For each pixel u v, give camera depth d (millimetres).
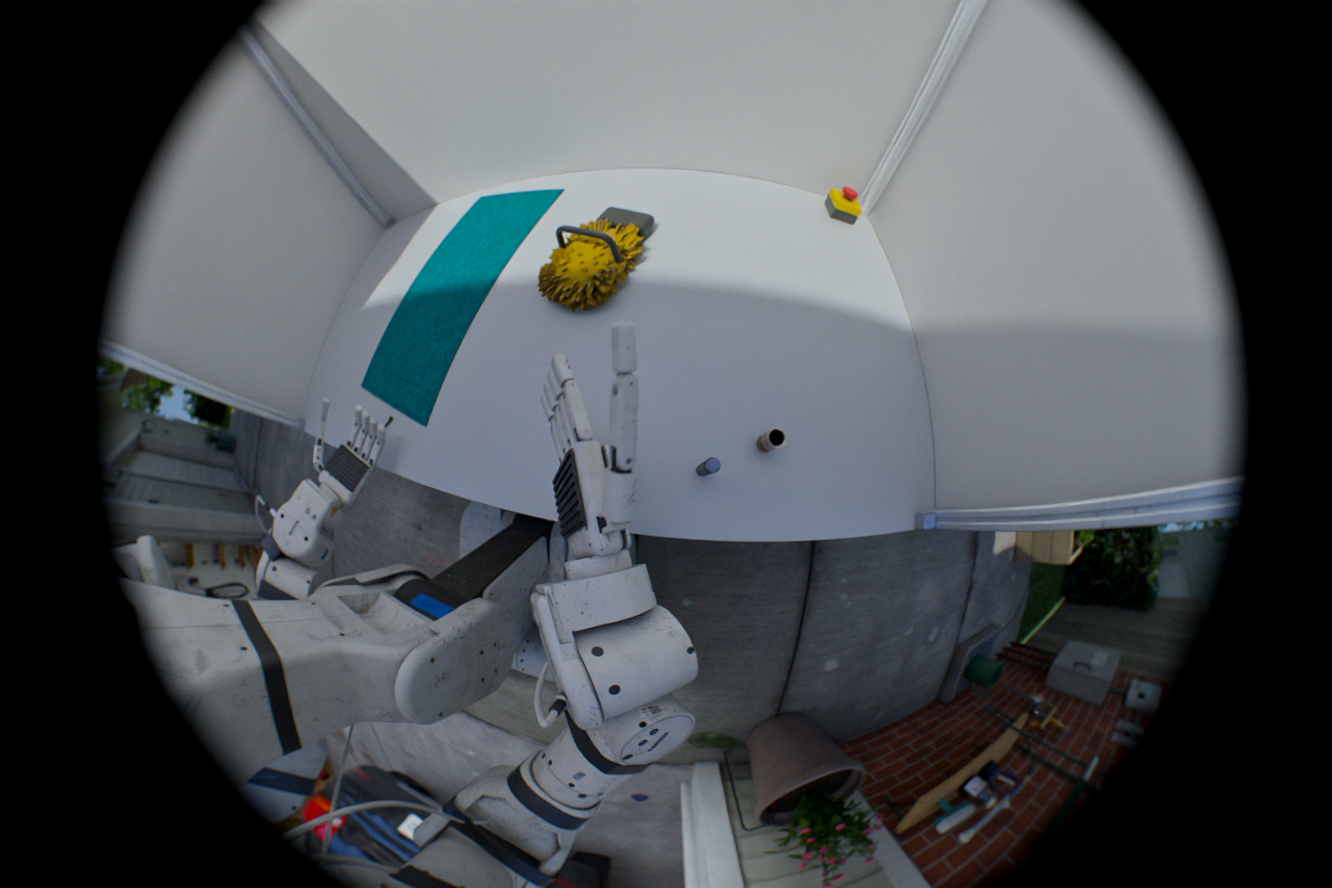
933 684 666
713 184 520
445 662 160
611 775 95
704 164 519
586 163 521
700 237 464
